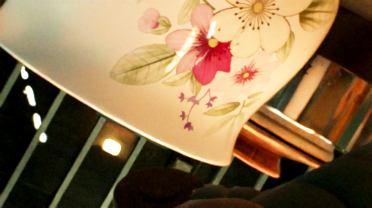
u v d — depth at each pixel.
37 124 6.745
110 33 0.179
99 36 0.180
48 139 6.816
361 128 0.388
